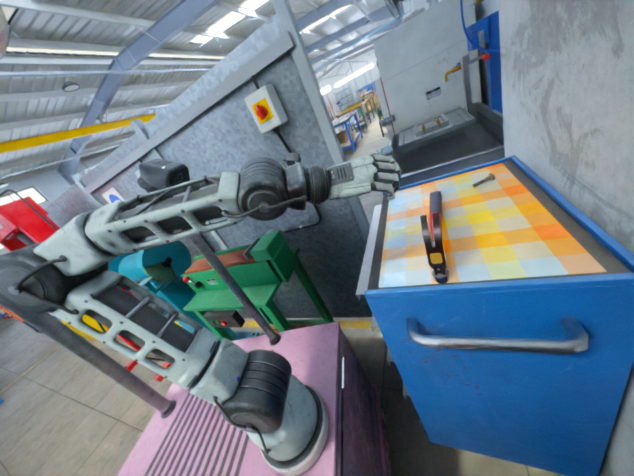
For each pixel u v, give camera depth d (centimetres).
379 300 50.1
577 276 35.1
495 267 43.0
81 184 158.0
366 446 74.8
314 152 94.3
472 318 44.8
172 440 75.7
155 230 36.7
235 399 46.9
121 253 39.3
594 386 44.8
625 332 36.6
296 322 150.6
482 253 46.8
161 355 45.6
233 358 50.5
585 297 35.4
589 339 39.3
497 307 41.5
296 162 41.9
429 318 48.4
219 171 115.4
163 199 39.9
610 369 41.5
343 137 641.0
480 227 53.1
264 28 75.9
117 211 37.8
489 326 44.6
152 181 56.5
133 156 125.1
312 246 124.5
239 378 49.8
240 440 66.3
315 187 35.5
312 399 60.1
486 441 70.4
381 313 52.4
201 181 38.1
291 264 101.2
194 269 117.4
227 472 61.0
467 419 66.7
